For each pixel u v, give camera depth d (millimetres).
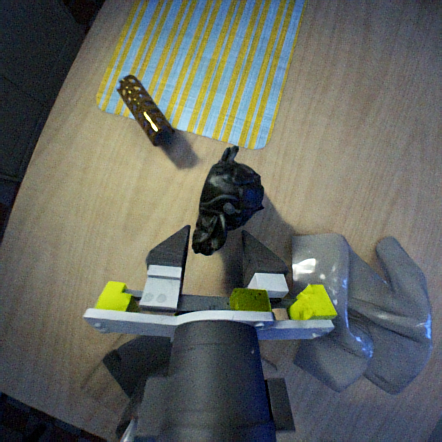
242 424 57
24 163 863
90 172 225
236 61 225
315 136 227
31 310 224
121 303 104
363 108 228
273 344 226
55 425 974
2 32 591
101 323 95
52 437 973
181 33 225
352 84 228
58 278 224
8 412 972
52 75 823
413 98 228
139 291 115
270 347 226
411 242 227
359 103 228
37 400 223
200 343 79
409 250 227
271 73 226
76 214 225
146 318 93
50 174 225
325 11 228
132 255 225
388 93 228
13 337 223
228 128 225
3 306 223
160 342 204
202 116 225
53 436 973
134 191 225
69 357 224
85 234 225
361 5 229
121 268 225
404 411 227
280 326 100
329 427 226
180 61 225
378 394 226
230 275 226
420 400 227
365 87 228
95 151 225
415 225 228
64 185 225
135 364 204
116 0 226
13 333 223
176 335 91
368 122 228
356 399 226
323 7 228
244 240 162
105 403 213
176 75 225
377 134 228
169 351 204
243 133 225
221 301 108
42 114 864
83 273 225
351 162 227
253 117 225
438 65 229
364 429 226
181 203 226
